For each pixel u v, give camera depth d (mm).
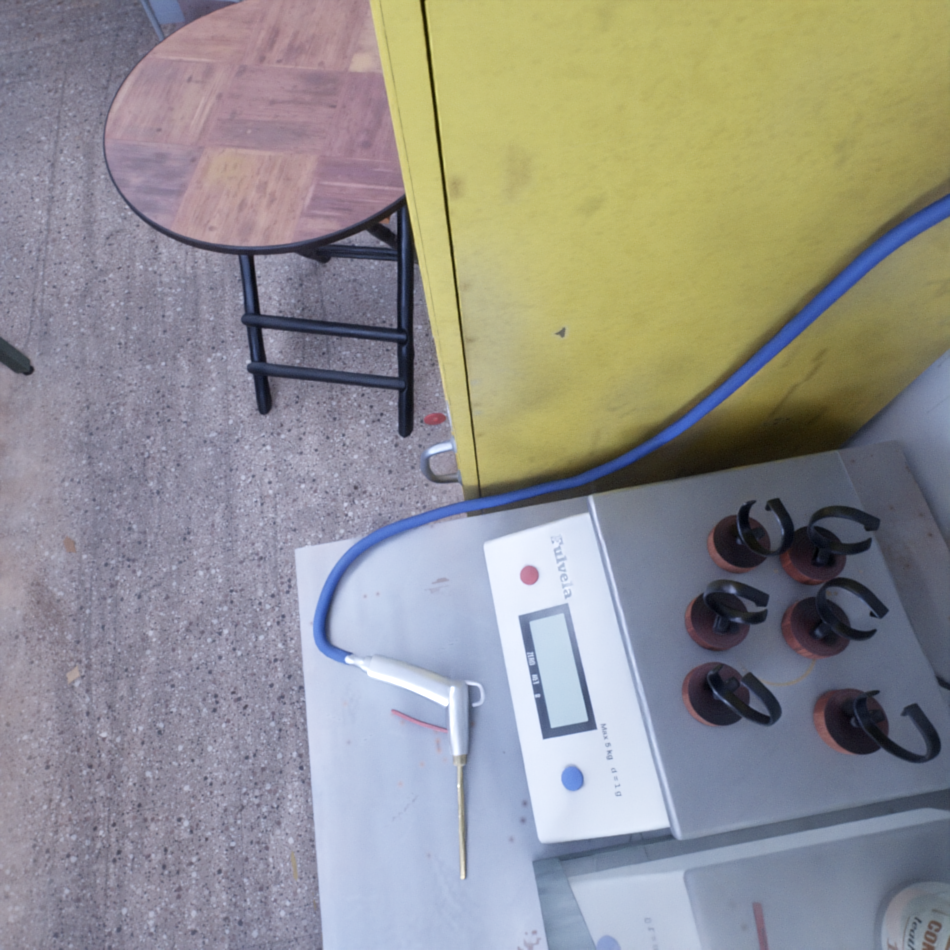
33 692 1570
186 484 1758
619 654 602
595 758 582
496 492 790
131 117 1274
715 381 618
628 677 594
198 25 1370
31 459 1811
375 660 658
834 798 514
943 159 396
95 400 1873
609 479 818
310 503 1720
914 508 712
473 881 600
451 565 714
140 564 1679
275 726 1513
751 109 337
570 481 733
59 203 2171
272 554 1671
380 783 635
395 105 303
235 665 1570
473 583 705
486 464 706
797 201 408
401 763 641
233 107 1270
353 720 658
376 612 698
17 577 1682
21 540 1720
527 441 669
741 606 554
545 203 372
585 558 638
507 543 677
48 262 2077
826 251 461
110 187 2188
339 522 1695
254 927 1364
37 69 2435
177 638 1602
